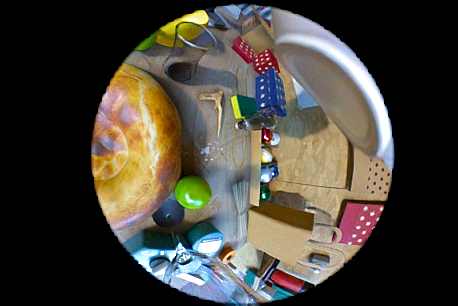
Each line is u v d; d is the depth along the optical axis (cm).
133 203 5.4
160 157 7.8
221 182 20.0
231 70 20.7
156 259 5.1
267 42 24.5
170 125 8.5
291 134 36.1
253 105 24.2
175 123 9.3
